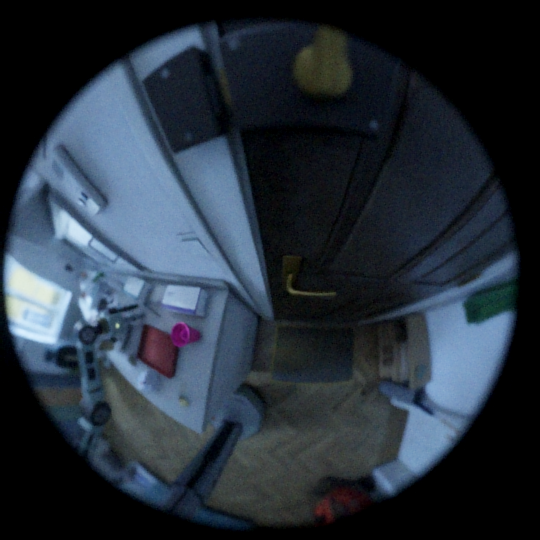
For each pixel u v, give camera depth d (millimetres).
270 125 51
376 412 522
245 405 661
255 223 195
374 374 757
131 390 810
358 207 139
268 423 701
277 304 669
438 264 144
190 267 395
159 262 401
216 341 391
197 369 340
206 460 196
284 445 540
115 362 331
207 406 279
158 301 499
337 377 847
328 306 608
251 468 381
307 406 752
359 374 806
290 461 412
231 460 443
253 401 696
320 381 862
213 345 383
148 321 449
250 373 994
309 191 130
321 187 121
